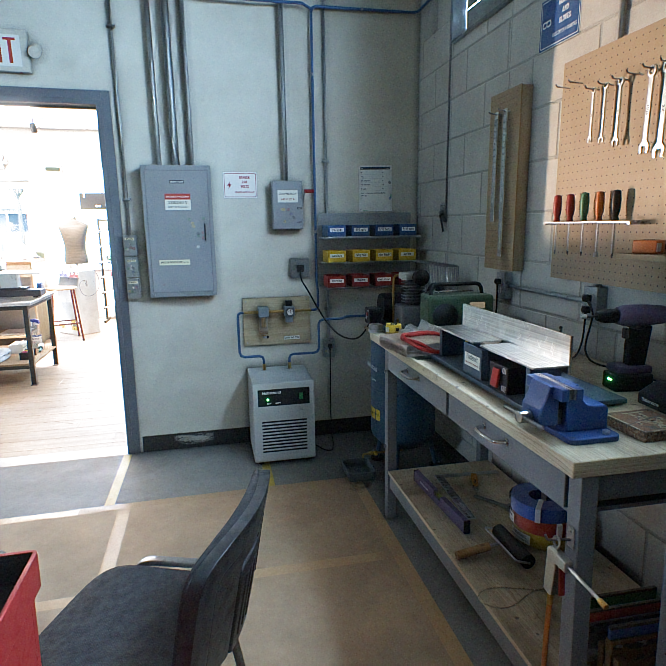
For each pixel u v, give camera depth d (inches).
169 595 56.12
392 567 91.42
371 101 135.81
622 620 58.17
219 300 136.68
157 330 134.83
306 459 133.45
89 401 180.58
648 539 72.03
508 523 85.79
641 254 61.56
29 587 31.51
